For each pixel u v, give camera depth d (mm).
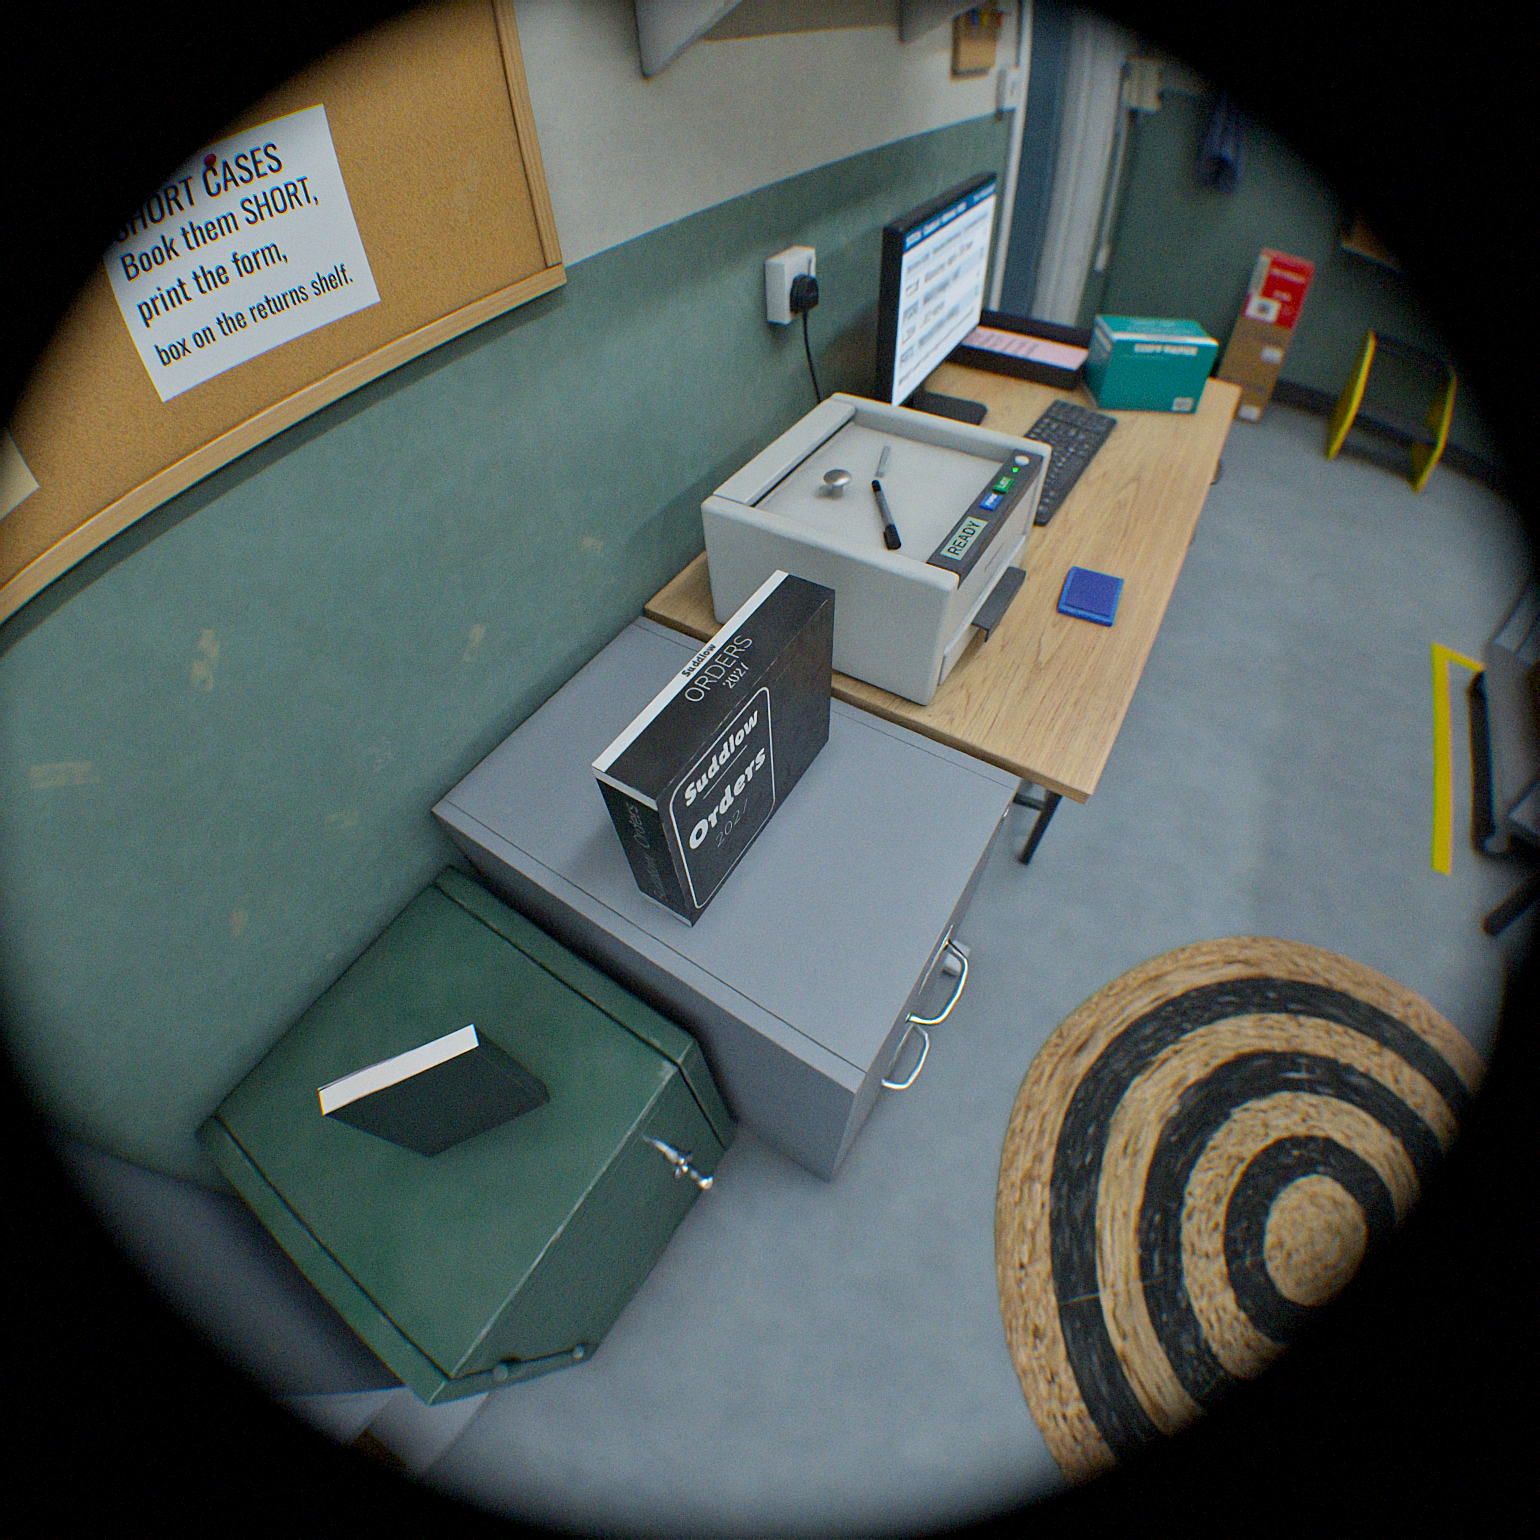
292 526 583
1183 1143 1172
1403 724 1726
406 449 646
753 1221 1158
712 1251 1131
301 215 463
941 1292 1068
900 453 983
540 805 857
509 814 852
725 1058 874
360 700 718
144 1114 651
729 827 719
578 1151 700
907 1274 1090
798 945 725
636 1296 1092
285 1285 690
